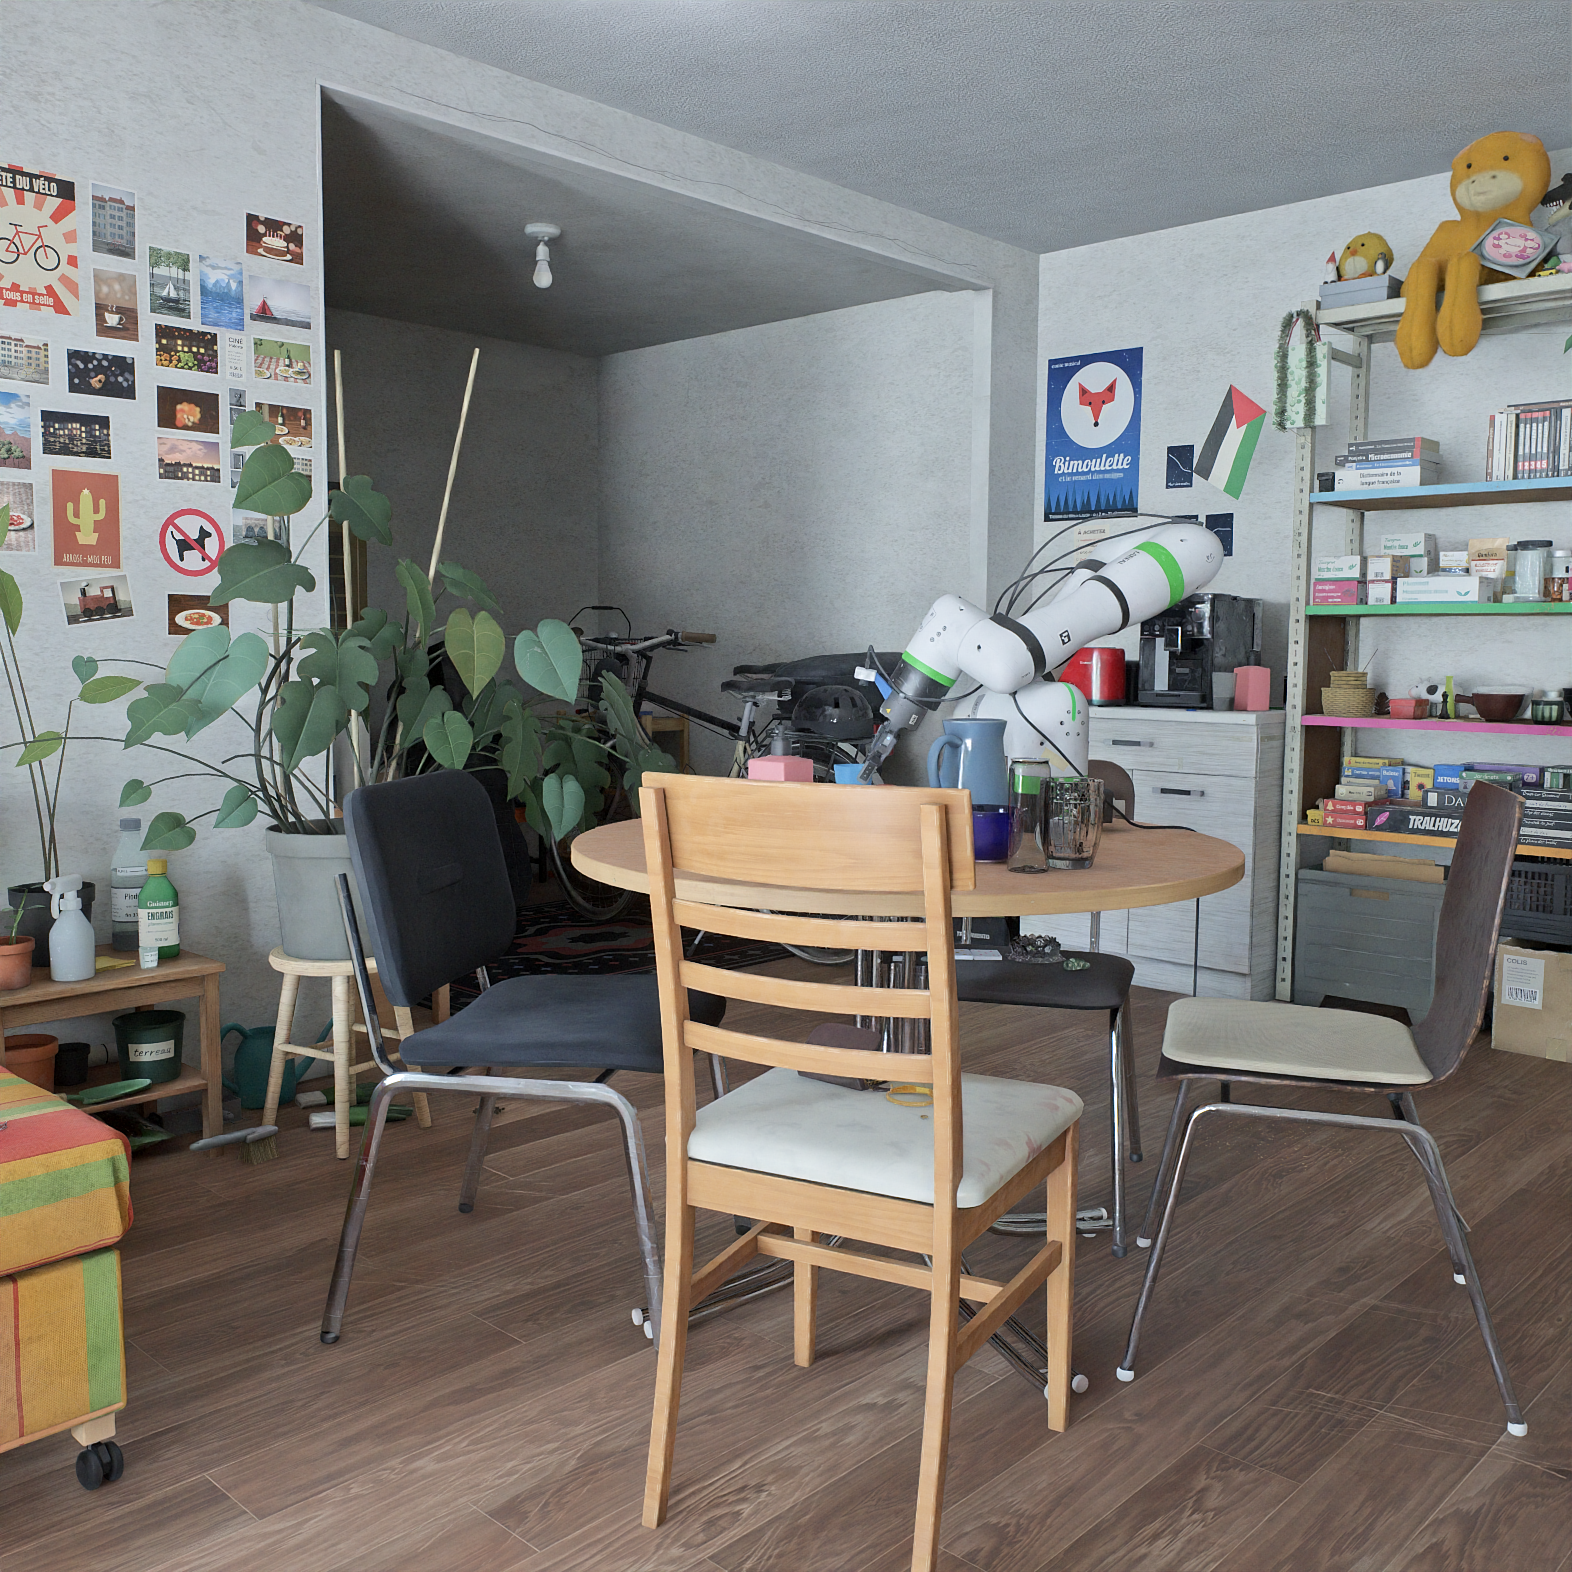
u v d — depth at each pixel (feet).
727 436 20.704
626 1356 7.207
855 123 13.634
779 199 14.869
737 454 20.592
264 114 10.940
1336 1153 10.176
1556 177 14.182
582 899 18.603
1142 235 17.211
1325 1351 7.304
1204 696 14.888
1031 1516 5.901
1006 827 7.031
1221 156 14.461
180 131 10.501
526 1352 7.239
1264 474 16.375
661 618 21.865
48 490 10.023
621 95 12.975
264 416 9.766
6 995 8.900
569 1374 7.024
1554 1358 7.240
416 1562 5.573
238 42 10.760
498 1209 9.066
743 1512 5.915
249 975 11.314
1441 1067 6.969
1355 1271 8.247
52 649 10.111
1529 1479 6.179
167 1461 6.243
